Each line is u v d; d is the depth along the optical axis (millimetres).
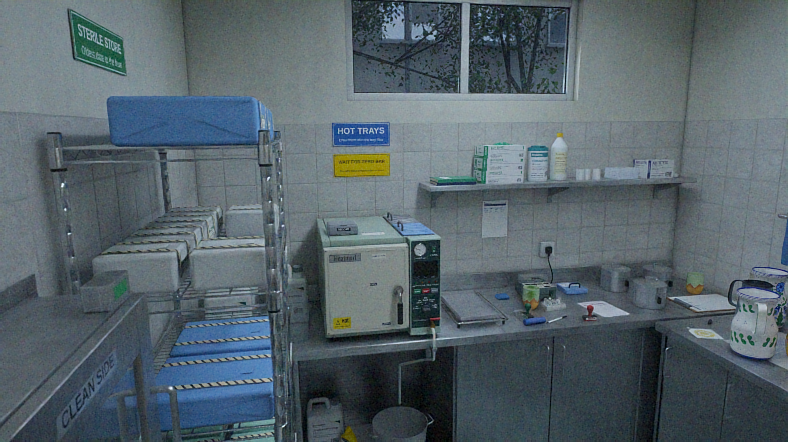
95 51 1251
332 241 2056
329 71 2489
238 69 2406
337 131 2543
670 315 2398
